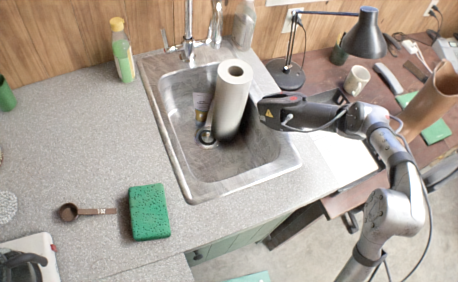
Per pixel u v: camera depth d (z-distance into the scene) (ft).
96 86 2.688
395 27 4.432
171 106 3.221
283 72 3.612
